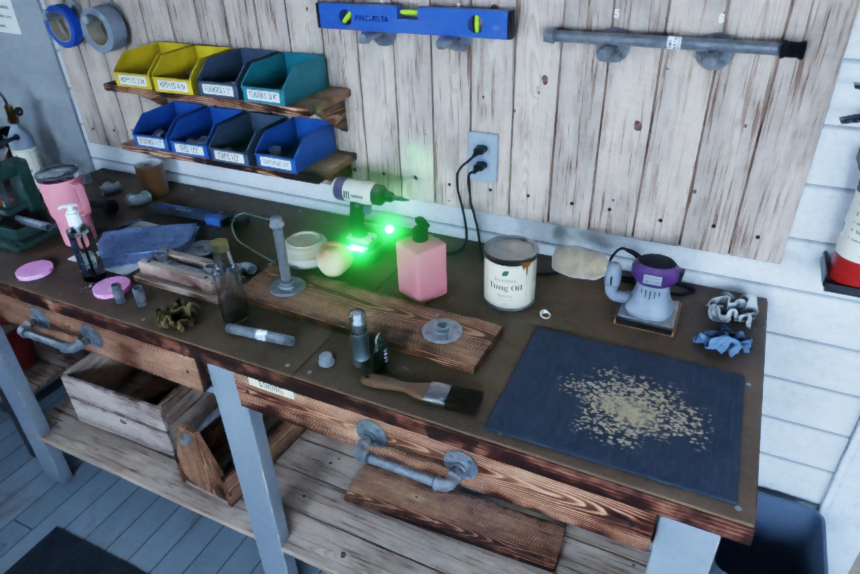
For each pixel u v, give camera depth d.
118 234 1.642
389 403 1.094
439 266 1.330
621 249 1.304
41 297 1.436
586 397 1.085
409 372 1.162
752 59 1.114
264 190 1.826
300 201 1.785
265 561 1.693
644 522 0.977
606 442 0.997
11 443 2.254
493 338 1.210
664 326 1.225
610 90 1.246
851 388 1.348
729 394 1.080
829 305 1.283
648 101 1.225
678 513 0.911
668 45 1.110
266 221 1.715
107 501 2.023
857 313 1.267
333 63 1.493
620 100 1.247
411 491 1.727
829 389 1.371
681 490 0.919
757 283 1.326
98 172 2.062
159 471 1.840
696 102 1.188
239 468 1.503
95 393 1.893
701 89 1.173
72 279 1.486
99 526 1.944
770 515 1.547
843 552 1.544
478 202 1.506
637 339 1.223
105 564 1.826
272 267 1.466
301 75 1.419
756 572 1.640
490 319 1.295
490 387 1.120
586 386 1.107
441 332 1.216
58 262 1.558
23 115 2.135
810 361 1.359
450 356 1.168
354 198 1.438
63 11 1.719
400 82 1.440
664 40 1.110
